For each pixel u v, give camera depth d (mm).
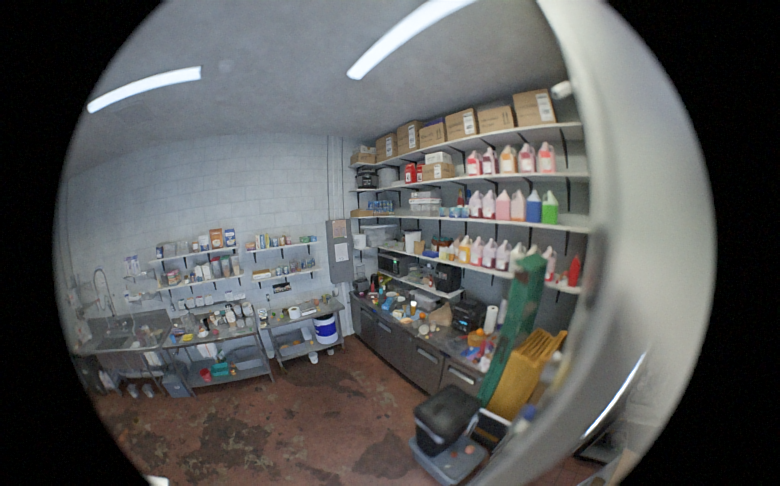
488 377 1272
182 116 1014
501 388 1157
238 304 2210
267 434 1267
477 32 665
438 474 836
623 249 175
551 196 1245
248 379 2032
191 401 1248
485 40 722
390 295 3096
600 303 307
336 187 2971
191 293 1834
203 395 1446
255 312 2447
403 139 2416
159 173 1332
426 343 1912
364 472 1018
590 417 180
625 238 193
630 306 110
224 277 1950
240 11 314
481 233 2151
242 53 671
